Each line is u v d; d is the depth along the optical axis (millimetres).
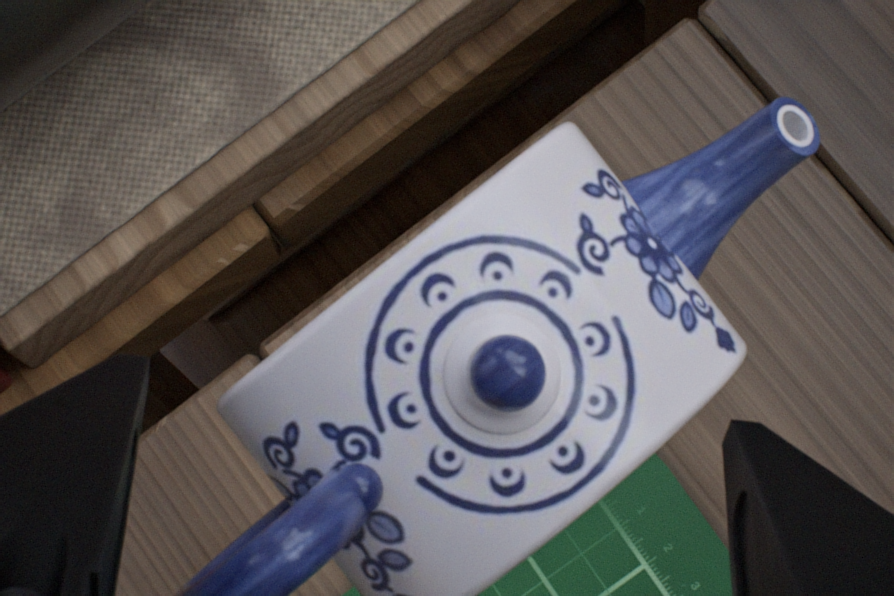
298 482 241
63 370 595
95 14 528
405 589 239
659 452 531
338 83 582
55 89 588
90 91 587
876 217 545
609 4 639
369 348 233
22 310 572
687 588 517
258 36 587
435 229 234
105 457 213
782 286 541
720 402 534
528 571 522
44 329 574
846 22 560
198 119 581
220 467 542
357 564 242
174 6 592
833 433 528
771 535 220
